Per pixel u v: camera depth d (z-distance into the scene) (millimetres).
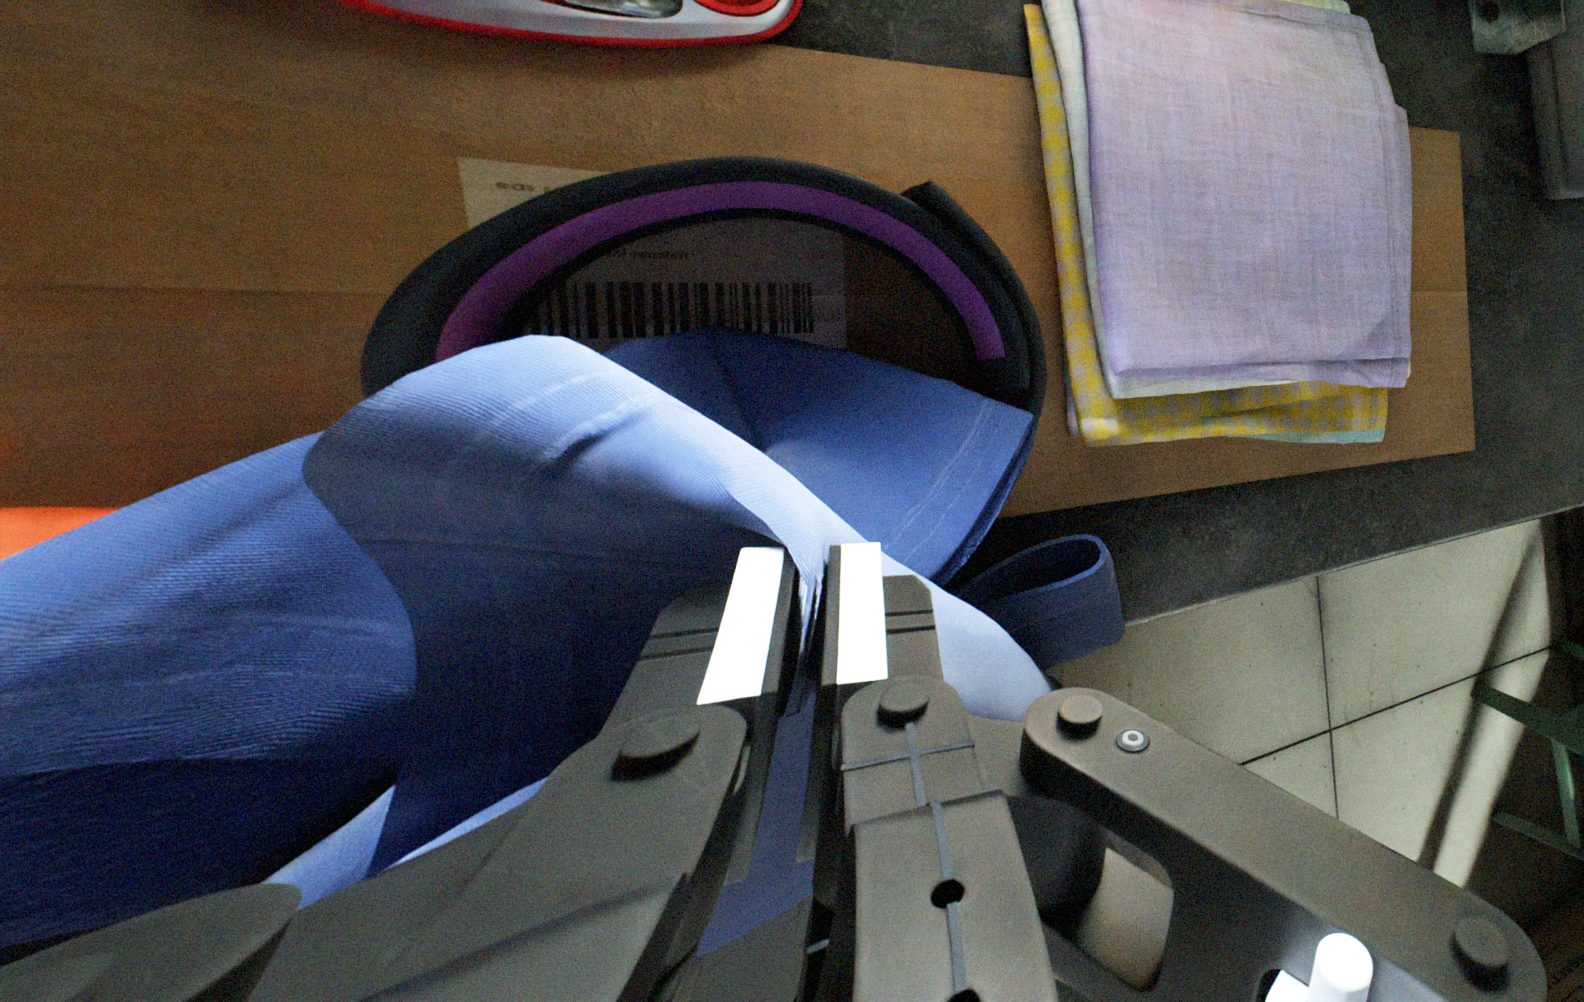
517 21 230
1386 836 1502
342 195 222
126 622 171
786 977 832
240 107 219
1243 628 1368
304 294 219
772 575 115
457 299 198
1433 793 1560
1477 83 420
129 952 74
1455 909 82
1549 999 1511
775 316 257
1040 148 301
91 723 174
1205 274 314
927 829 73
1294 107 339
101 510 193
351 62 224
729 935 256
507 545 147
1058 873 94
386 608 187
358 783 197
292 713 184
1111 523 314
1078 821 94
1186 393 316
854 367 248
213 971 72
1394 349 360
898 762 86
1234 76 327
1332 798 1446
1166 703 1295
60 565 171
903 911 66
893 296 275
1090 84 288
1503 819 1609
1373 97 364
